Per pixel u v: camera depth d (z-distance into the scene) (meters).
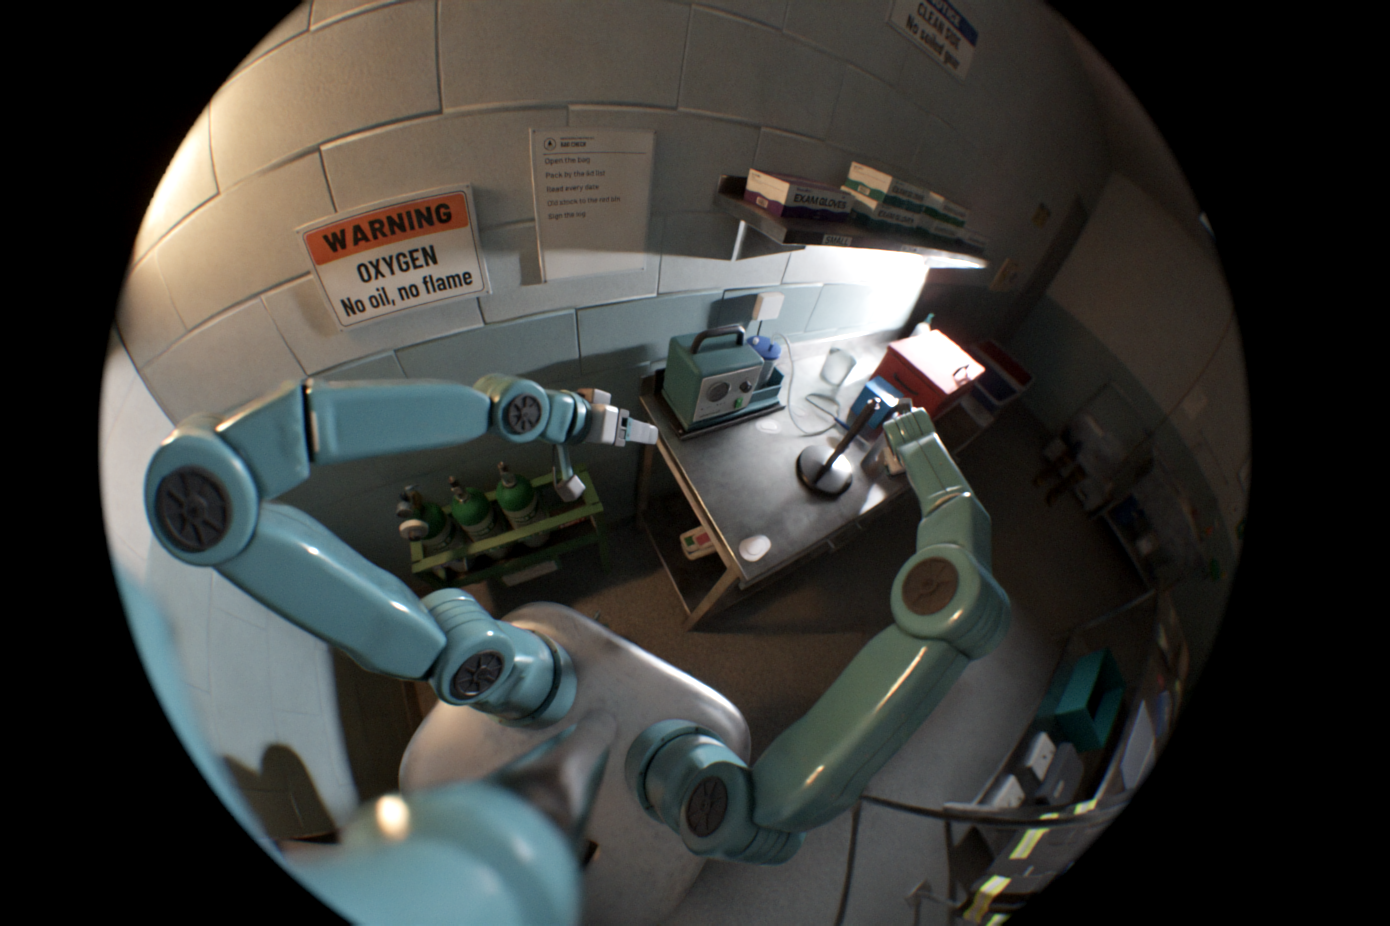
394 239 0.447
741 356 0.858
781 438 1.004
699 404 0.870
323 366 0.521
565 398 0.378
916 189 0.653
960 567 0.242
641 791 0.353
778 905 0.699
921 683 0.224
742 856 0.216
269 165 0.239
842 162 0.706
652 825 0.351
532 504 0.977
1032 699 1.218
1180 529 1.199
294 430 0.166
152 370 0.236
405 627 0.254
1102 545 1.982
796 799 0.218
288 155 0.251
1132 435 1.901
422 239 0.473
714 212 0.702
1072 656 1.190
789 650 1.422
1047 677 1.291
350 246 0.410
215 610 0.351
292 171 0.272
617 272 0.711
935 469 0.356
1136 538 1.830
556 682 0.430
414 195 0.415
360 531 0.883
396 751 0.767
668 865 0.313
